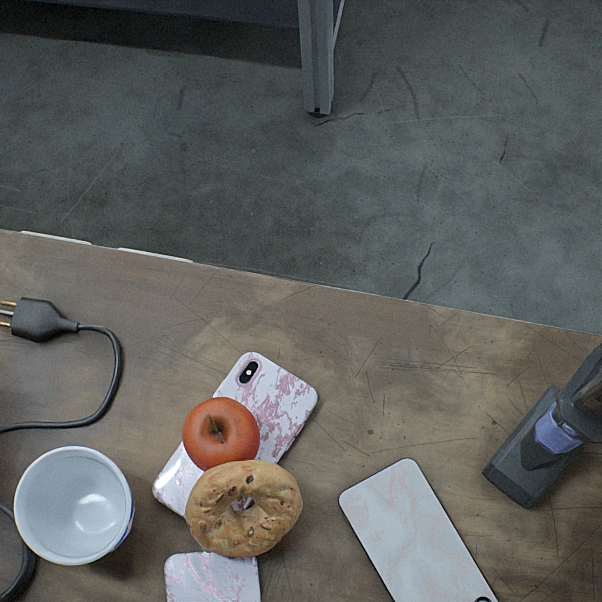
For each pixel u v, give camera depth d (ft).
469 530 2.365
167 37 6.236
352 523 2.356
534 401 2.466
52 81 6.158
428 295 5.598
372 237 5.726
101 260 2.631
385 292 5.612
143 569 2.358
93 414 2.474
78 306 2.589
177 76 6.133
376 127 5.964
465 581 2.299
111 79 6.144
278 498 2.215
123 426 2.479
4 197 5.894
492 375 2.492
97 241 5.774
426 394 2.482
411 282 5.627
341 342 2.534
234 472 2.178
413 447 2.438
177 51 6.196
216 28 6.245
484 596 2.281
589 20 6.192
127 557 2.369
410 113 5.990
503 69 6.079
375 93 6.044
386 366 2.509
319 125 5.980
